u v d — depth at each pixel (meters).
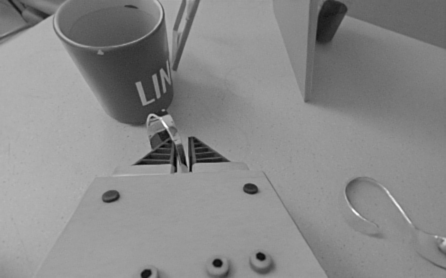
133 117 0.234
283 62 0.312
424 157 0.251
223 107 0.267
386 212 0.217
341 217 0.212
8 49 0.290
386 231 0.208
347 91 0.292
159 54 0.195
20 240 0.186
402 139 0.261
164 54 0.203
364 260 0.195
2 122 0.238
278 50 0.323
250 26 0.346
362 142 0.255
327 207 0.216
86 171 0.218
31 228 0.190
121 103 0.214
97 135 0.237
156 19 0.212
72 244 0.070
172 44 0.307
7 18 1.435
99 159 0.225
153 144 0.189
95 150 0.229
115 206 0.086
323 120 0.267
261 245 0.072
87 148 0.229
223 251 0.070
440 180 0.238
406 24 0.688
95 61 0.172
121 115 0.231
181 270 0.063
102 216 0.081
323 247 0.198
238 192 0.097
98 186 0.097
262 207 0.089
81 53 0.168
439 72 0.323
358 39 0.348
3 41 1.333
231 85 0.284
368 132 0.263
